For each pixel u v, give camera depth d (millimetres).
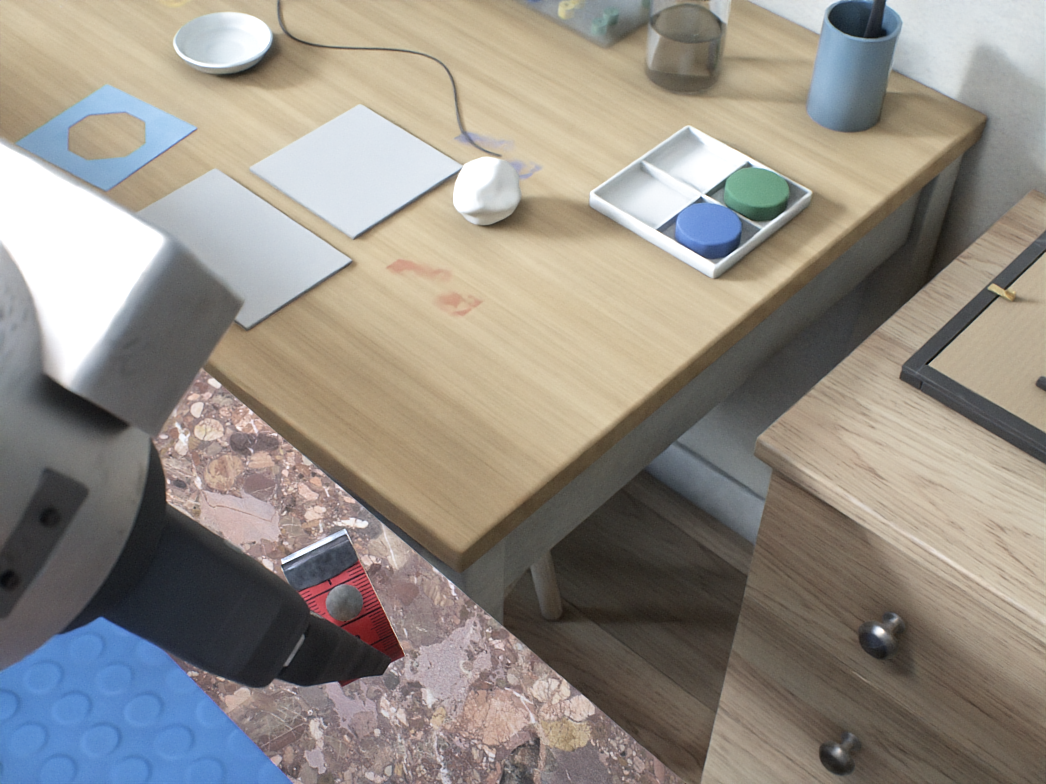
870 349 1230
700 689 1821
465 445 1078
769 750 1415
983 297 1252
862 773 1327
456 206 1228
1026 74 1332
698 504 2011
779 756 1408
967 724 1187
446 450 1075
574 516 1180
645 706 1802
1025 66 1328
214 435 920
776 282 1208
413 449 1074
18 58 1392
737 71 1410
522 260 1218
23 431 276
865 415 1179
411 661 812
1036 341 1219
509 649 819
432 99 1366
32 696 786
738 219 1230
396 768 767
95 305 285
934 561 1093
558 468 1067
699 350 1152
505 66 1405
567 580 1927
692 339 1160
